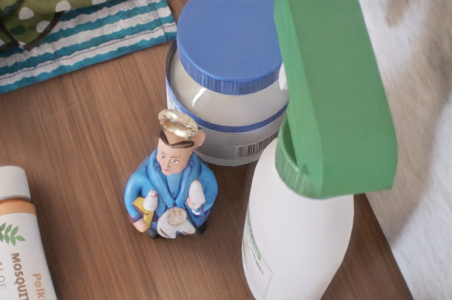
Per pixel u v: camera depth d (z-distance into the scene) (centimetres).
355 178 26.8
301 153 29.7
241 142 45.3
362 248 47.2
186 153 41.1
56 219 47.5
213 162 48.6
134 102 50.9
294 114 30.1
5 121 50.1
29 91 51.1
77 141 49.7
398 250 46.1
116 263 46.5
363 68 27.3
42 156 49.2
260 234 37.5
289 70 29.9
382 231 47.7
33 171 48.7
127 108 50.7
